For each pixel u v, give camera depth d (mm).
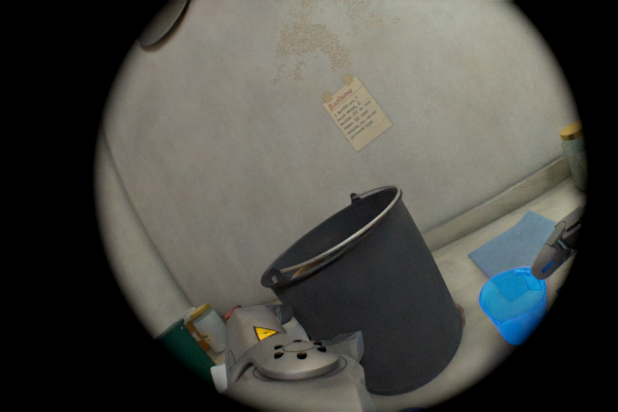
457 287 440
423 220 641
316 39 625
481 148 569
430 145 601
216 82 734
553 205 458
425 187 624
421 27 551
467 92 553
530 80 505
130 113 881
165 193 893
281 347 93
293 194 732
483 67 531
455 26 529
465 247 550
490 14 499
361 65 608
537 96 507
